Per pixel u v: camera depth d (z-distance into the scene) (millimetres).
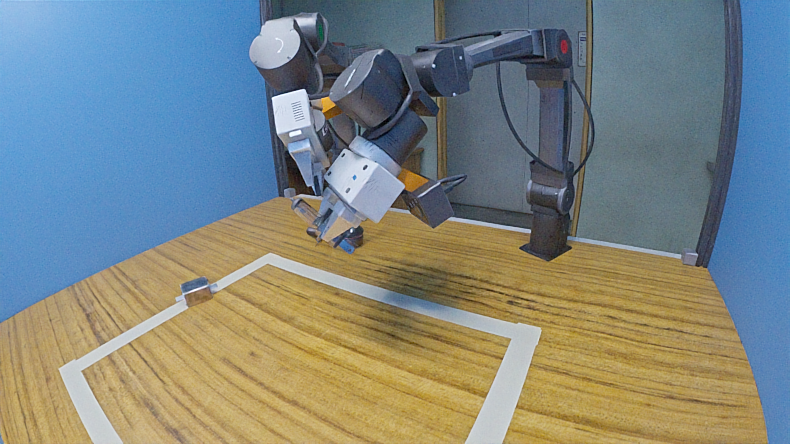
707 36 1160
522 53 454
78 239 592
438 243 754
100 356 394
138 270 658
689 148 1400
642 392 330
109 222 660
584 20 2297
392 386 385
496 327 478
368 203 318
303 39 374
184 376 384
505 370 397
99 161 617
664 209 1564
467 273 628
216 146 902
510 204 3178
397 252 721
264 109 1028
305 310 534
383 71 319
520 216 3083
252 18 905
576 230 1983
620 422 299
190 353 427
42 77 447
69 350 391
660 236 1616
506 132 2966
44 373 330
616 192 1678
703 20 1140
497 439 306
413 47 1971
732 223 471
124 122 654
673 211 1540
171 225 814
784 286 272
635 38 1364
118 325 470
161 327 477
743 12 363
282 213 981
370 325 497
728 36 414
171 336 458
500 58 425
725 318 417
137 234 730
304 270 658
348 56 626
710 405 282
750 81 390
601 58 1489
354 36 2136
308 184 358
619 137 1579
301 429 324
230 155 950
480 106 3000
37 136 470
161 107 732
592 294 534
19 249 459
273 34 329
